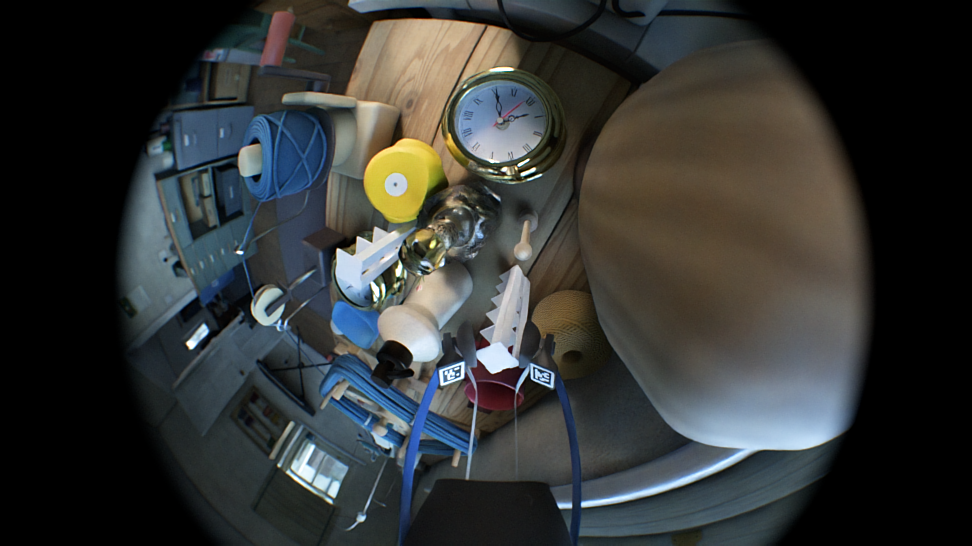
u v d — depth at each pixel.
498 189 0.221
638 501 0.166
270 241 1.310
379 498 1.350
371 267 0.176
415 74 0.150
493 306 0.310
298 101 0.081
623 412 0.228
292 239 1.233
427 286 0.224
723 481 0.083
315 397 1.830
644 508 0.149
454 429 0.323
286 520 0.593
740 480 0.065
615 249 0.061
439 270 0.244
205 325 2.154
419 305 0.203
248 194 1.031
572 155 0.186
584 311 0.225
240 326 1.569
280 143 0.082
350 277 0.153
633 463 0.163
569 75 0.135
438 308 0.217
